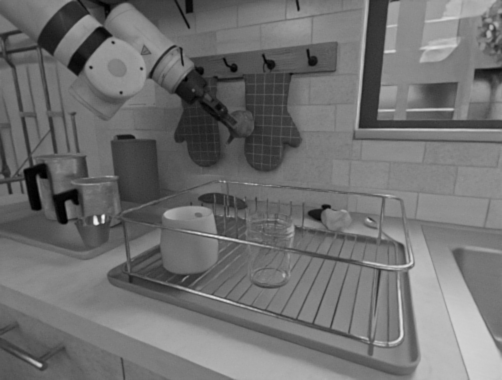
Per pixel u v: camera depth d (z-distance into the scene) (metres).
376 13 0.779
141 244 0.615
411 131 0.718
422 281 0.471
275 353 0.324
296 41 0.794
